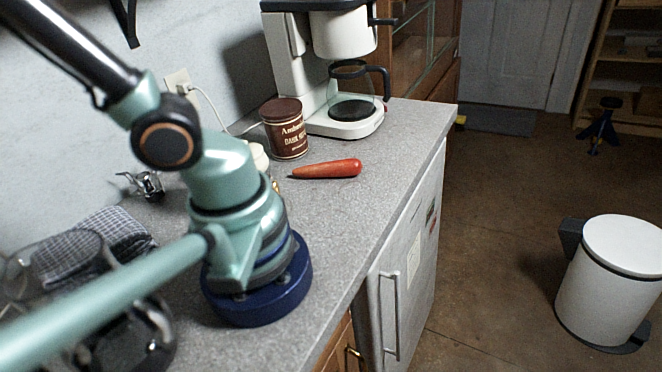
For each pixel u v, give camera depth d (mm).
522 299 1508
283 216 506
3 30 606
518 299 1510
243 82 1108
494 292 1550
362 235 660
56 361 533
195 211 464
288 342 512
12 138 648
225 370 491
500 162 2271
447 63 1747
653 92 2204
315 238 668
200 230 354
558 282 1550
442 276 1647
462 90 2935
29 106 659
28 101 656
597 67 2565
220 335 534
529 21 2438
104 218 683
